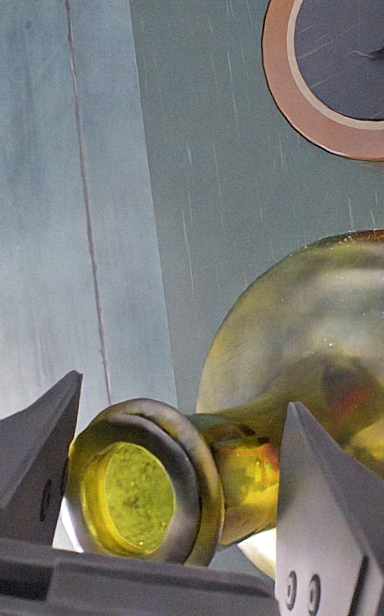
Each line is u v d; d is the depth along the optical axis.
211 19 0.411
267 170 0.394
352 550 0.128
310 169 0.382
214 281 0.408
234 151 0.403
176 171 0.421
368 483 0.149
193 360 0.414
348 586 0.127
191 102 0.416
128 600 0.104
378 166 0.322
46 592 0.110
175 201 0.421
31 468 0.139
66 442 0.174
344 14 0.305
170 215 0.422
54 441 0.158
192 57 0.417
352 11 0.303
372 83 0.308
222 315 0.406
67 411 0.169
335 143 0.317
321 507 0.149
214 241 0.408
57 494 0.171
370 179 0.367
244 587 0.110
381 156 0.308
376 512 0.137
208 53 0.412
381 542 0.127
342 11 0.305
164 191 0.424
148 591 0.107
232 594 0.109
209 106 0.411
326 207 0.378
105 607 0.102
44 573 0.107
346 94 0.314
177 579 0.110
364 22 0.301
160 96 0.426
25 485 0.136
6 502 0.123
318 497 0.152
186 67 0.418
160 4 0.427
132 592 0.106
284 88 0.329
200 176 0.413
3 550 0.109
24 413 0.158
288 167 0.388
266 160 0.394
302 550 0.157
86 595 0.104
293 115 0.327
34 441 0.146
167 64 0.424
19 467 0.135
